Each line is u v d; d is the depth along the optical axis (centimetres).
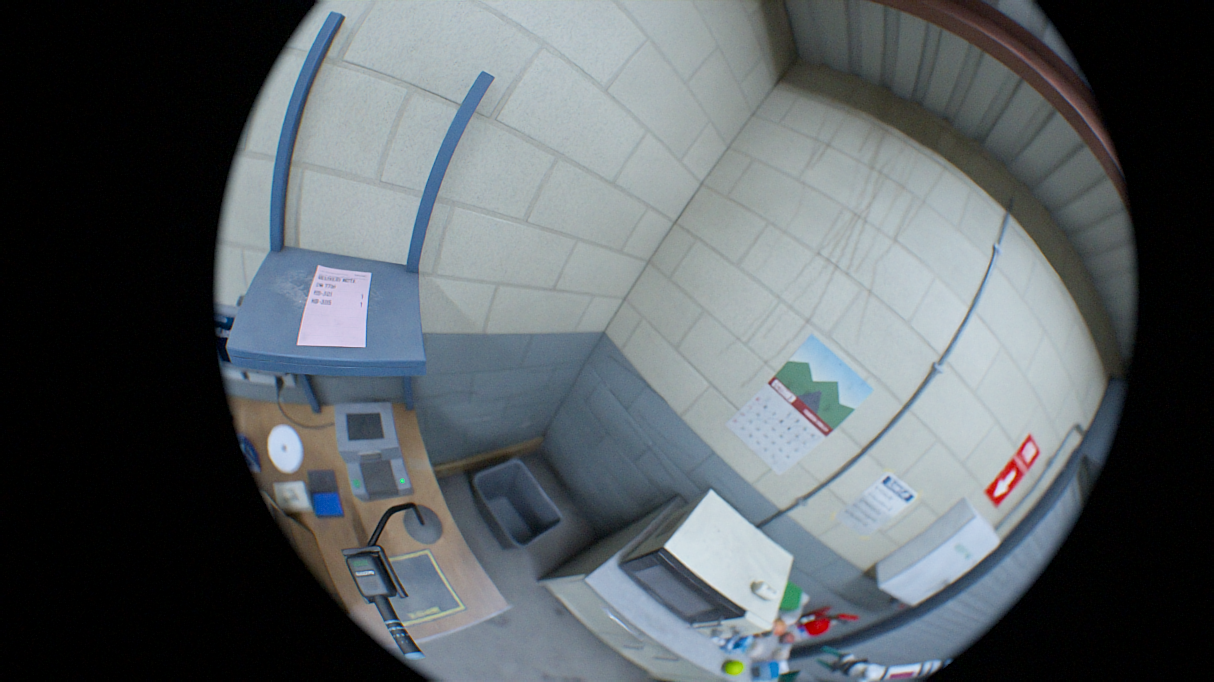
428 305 50.0
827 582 52.8
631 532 80.6
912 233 62.7
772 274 87.0
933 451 49.1
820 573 56.2
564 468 133.4
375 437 28.7
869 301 69.8
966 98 33.7
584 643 40.0
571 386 133.4
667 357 104.3
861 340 70.0
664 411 102.6
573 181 64.2
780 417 79.7
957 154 50.4
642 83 56.4
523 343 87.0
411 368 27.3
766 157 90.7
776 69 82.7
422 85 22.1
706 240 100.5
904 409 57.6
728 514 67.4
